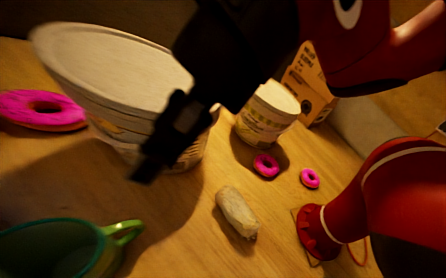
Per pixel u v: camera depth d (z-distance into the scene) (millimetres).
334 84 205
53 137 279
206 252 306
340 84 199
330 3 120
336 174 828
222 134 524
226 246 331
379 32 151
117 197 280
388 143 238
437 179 146
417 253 122
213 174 416
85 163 282
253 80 138
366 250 578
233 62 118
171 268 265
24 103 262
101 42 222
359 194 315
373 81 182
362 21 141
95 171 284
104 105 184
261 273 339
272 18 111
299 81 865
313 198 596
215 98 127
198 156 367
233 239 348
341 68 177
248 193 443
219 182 412
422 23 149
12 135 252
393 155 204
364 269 524
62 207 237
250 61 135
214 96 126
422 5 752
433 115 909
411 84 900
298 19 125
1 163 229
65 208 238
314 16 128
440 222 117
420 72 167
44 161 255
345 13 125
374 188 202
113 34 249
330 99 818
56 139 280
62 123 276
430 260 114
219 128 533
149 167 132
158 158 116
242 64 122
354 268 501
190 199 347
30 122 254
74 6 361
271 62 135
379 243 161
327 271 437
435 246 114
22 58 325
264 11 107
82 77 180
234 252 333
